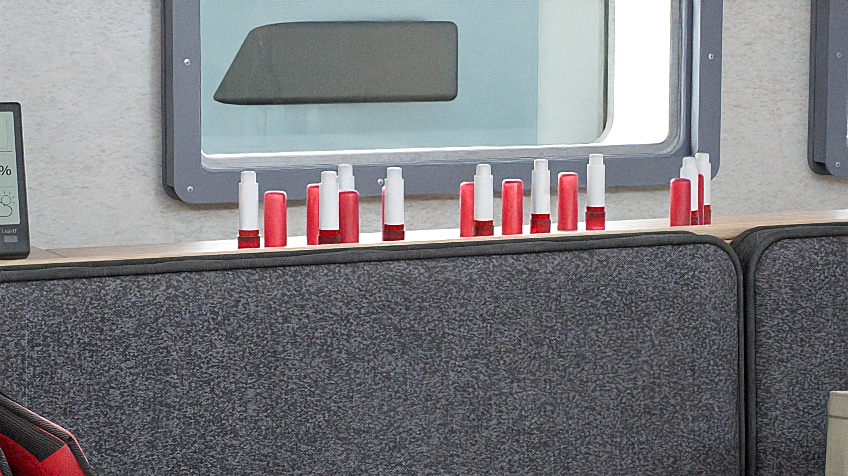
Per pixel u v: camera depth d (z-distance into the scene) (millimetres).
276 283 1677
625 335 1812
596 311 1800
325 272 1699
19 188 1762
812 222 1972
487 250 1766
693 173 1965
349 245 1771
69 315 1602
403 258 1733
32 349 1588
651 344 1823
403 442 1723
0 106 1772
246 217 1789
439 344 1735
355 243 1776
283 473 1677
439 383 1736
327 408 1693
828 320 1901
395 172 1835
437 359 1735
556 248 1795
